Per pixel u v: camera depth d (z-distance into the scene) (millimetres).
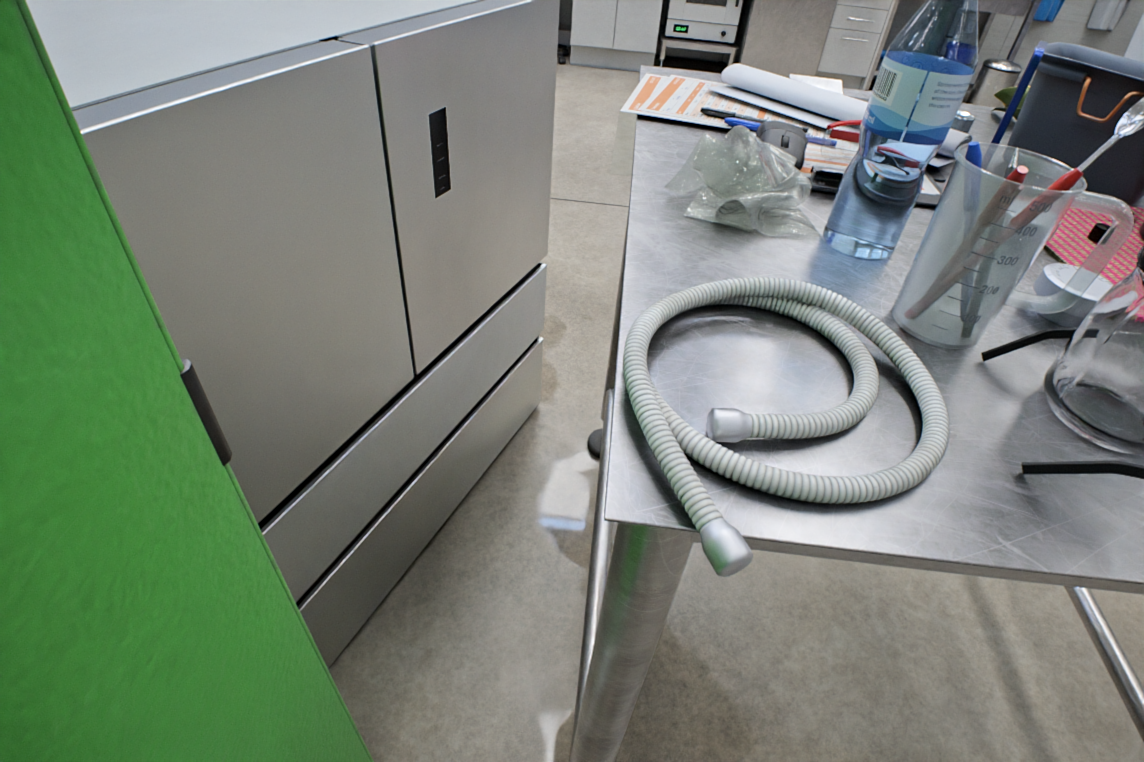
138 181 526
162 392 204
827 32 4081
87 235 165
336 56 675
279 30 754
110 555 188
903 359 430
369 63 723
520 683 1157
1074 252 609
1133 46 843
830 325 459
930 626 1295
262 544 284
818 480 339
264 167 641
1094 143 719
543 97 1139
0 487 147
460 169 975
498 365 1374
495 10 911
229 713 268
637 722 1116
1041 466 363
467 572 1327
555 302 2128
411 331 1008
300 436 843
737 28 4558
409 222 903
